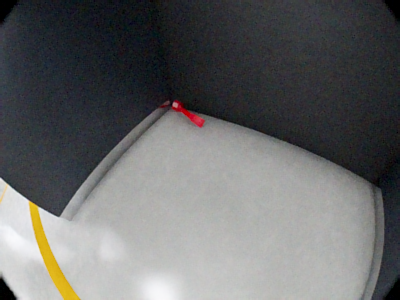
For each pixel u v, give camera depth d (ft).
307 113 1.045
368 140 0.681
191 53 1.226
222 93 1.433
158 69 1.424
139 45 1.038
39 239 0.588
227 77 1.260
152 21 0.982
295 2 0.417
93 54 0.695
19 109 0.292
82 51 0.595
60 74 0.524
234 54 1.042
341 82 0.635
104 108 1.029
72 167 0.869
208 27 0.933
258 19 0.693
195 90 1.582
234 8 0.698
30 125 0.418
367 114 0.578
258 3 0.578
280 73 0.952
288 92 1.031
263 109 1.310
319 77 0.753
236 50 1.003
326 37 0.481
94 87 0.852
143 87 1.354
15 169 0.314
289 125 1.257
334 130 0.946
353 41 0.323
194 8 0.814
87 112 0.882
